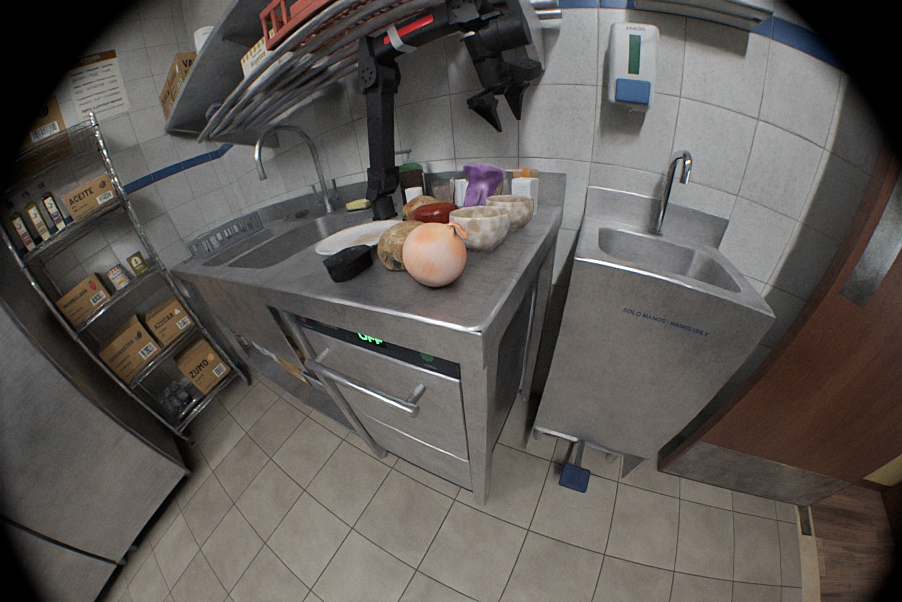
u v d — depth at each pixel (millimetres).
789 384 369
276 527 811
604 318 443
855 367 218
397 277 339
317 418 1223
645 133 394
